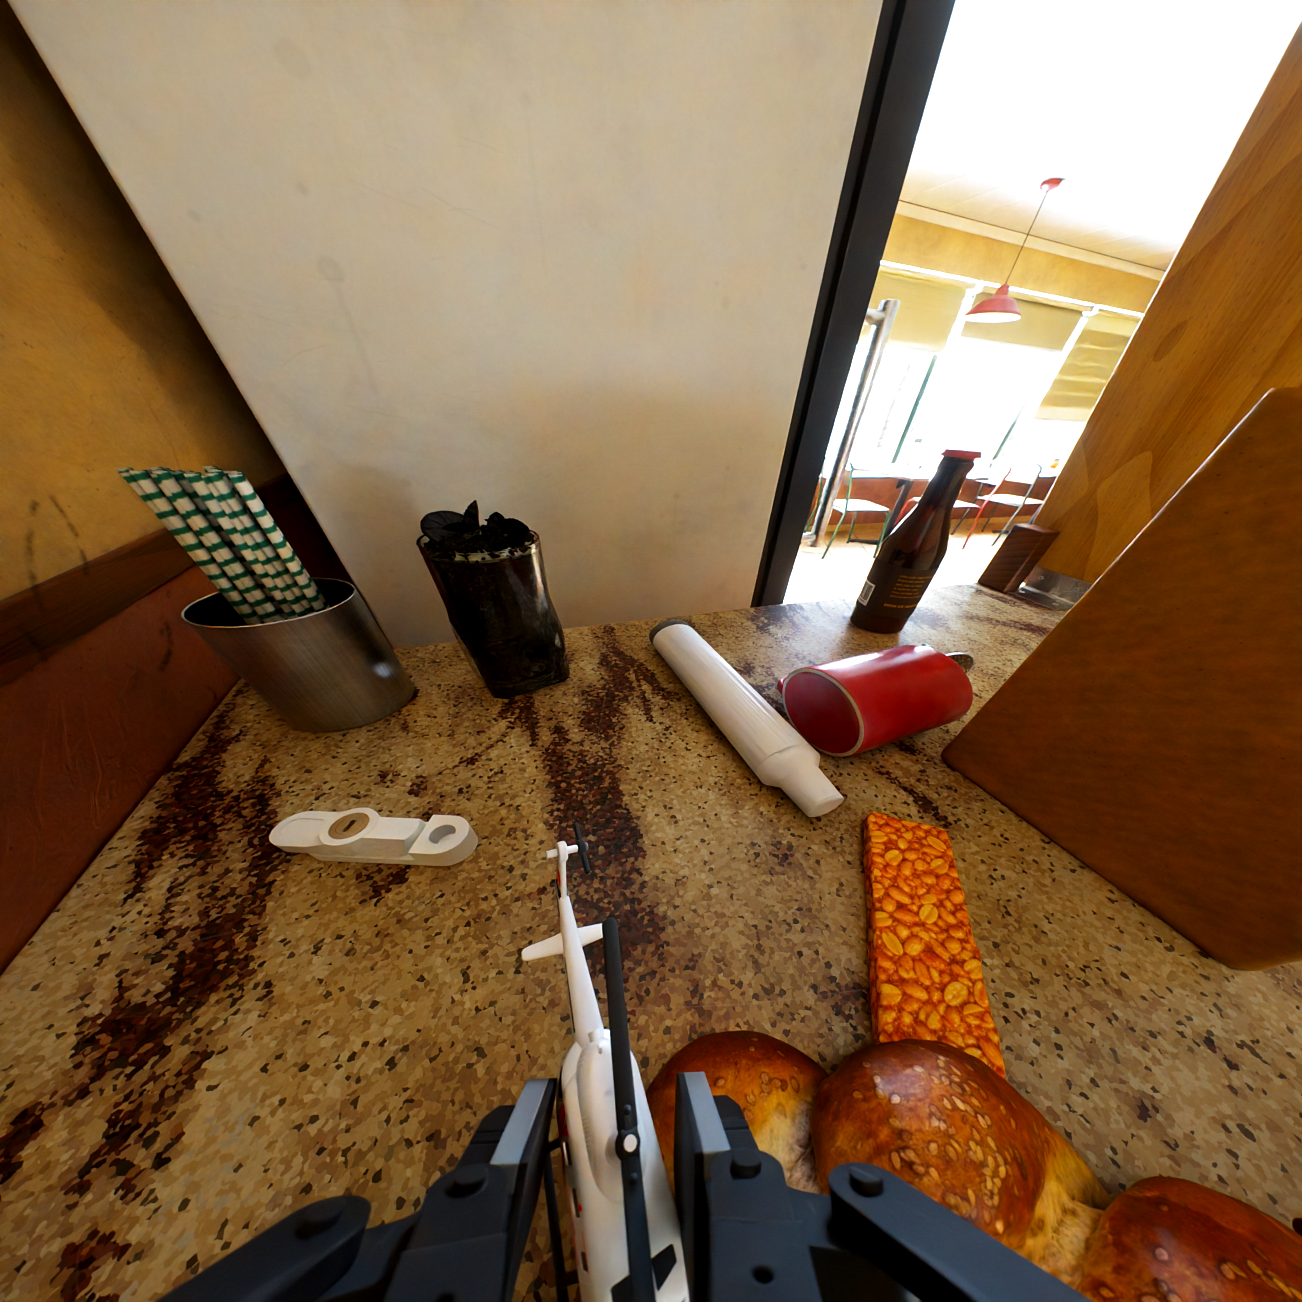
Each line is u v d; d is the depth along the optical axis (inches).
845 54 13.24
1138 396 17.04
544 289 14.72
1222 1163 5.62
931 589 23.58
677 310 16.36
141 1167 5.15
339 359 14.27
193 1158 5.23
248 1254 2.21
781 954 7.50
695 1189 2.93
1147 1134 5.82
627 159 13.28
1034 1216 4.19
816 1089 5.20
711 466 21.22
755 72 12.91
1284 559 5.87
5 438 8.87
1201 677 6.91
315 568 20.72
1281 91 11.90
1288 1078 6.40
